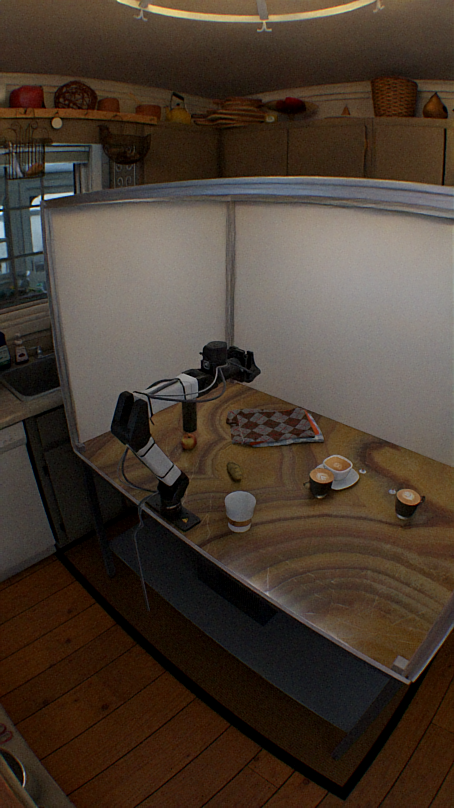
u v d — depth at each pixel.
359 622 0.875
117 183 2.145
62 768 1.008
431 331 1.353
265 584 0.999
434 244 1.239
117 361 1.610
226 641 1.384
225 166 2.368
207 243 1.761
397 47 1.271
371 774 1.002
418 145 1.564
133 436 0.986
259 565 1.060
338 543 1.126
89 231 1.334
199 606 1.534
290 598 0.956
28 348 2.068
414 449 1.543
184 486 1.199
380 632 0.842
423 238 1.259
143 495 1.322
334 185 0.537
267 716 1.267
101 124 1.667
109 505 2.142
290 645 1.361
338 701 1.131
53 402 1.694
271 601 0.965
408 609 0.894
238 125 2.166
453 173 1.510
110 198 0.897
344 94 1.955
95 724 1.202
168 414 1.820
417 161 1.600
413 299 1.363
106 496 2.108
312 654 1.319
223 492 1.345
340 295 1.567
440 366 1.368
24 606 1.686
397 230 1.314
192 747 1.149
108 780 0.994
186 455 1.537
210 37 1.362
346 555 1.082
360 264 1.462
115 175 2.134
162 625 1.665
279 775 1.040
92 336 1.487
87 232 1.329
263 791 0.984
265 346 1.925
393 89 1.569
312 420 1.741
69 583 1.851
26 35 1.110
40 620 1.627
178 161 2.135
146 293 1.610
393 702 1.267
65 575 1.895
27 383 2.077
